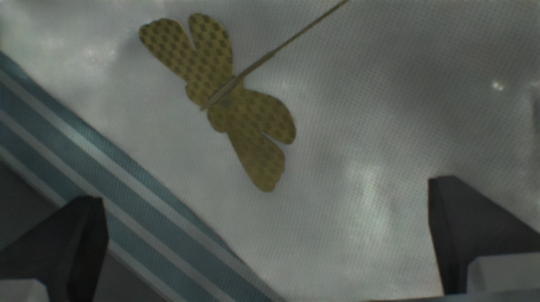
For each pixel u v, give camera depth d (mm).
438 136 266
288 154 307
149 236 383
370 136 282
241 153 320
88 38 339
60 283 178
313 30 274
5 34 369
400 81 265
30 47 363
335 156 295
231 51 297
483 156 260
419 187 280
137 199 374
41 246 186
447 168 270
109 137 362
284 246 332
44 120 387
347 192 300
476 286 155
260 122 305
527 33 232
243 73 295
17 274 174
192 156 337
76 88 358
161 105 333
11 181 471
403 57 260
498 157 257
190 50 308
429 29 250
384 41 261
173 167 347
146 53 324
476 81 249
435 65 254
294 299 344
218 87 309
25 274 174
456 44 247
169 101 330
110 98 348
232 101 309
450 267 178
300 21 275
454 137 263
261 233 335
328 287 328
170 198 360
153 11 311
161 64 322
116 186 379
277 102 296
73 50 348
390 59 263
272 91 297
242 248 347
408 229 292
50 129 387
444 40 248
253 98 301
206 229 357
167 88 327
